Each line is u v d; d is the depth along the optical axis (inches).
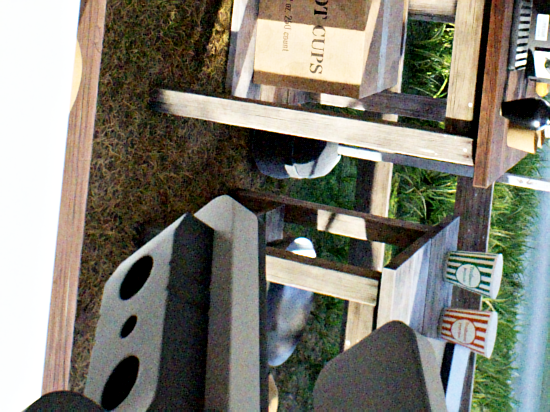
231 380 3.83
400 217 167.11
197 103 80.95
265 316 4.36
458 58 72.76
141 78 80.63
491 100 69.95
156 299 4.15
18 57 12.23
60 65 13.09
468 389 125.27
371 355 5.62
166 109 82.14
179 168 88.76
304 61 84.28
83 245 75.35
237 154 99.75
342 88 82.90
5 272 12.42
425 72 164.12
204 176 93.08
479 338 86.87
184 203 90.08
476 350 87.45
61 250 18.22
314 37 83.83
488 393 237.21
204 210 4.99
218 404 3.76
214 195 97.17
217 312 4.22
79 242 18.76
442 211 180.41
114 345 4.14
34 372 13.22
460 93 72.61
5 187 12.25
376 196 131.13
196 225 4.67
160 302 4.11
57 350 18.42
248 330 4.17
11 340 12.67
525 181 95.54
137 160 81.58
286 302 94.01
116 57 77.18
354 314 75.42
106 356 4.12
